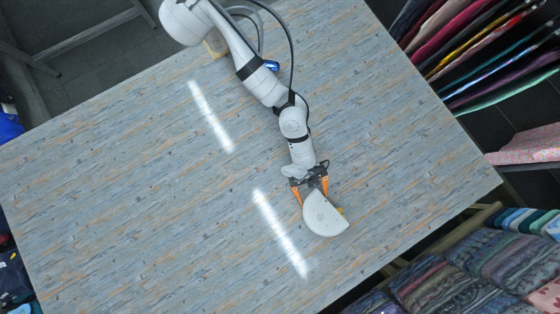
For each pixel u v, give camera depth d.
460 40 1.131
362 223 0.879
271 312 0.820
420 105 0.969
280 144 0.932
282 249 0.859
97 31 1.691
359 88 0.980
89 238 0.858
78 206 0.879
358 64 1.000
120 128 0.936
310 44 1.015
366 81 0.986
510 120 1.367
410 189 0.905
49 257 0.845
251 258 0.852
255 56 0.454
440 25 1.218
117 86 0.969
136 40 1.914
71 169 0.904
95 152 0.917
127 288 0.829
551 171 1.320
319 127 0.946
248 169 0.912
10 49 1.492
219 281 0.837
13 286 1.043
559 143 0.906
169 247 0.856
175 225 0.870
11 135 1.321
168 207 0.882
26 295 1.065
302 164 0.616
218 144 0.929
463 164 0.925
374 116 0.958
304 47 1.012
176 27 0.403
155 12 1.964
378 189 0.903
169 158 0.916
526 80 0.941
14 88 1.616
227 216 0.878
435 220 0.884
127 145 0.924
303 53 1.007
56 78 1.845
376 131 0.946
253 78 0.468
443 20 1.155
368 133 0.944
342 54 1.008
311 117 0.954
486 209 1.243
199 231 0.867
